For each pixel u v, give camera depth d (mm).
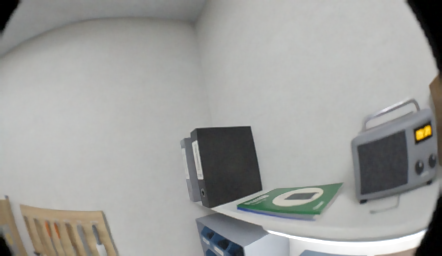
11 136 351
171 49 1135
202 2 1091
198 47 1260
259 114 715
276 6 502
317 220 243
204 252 807
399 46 112
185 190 930
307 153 499
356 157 221
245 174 683
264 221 351
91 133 749
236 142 702
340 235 165
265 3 550
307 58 451
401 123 121
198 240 869
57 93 654
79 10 648
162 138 949
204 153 616
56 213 474
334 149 400
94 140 751
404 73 130
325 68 395
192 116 1075
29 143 474
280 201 406
